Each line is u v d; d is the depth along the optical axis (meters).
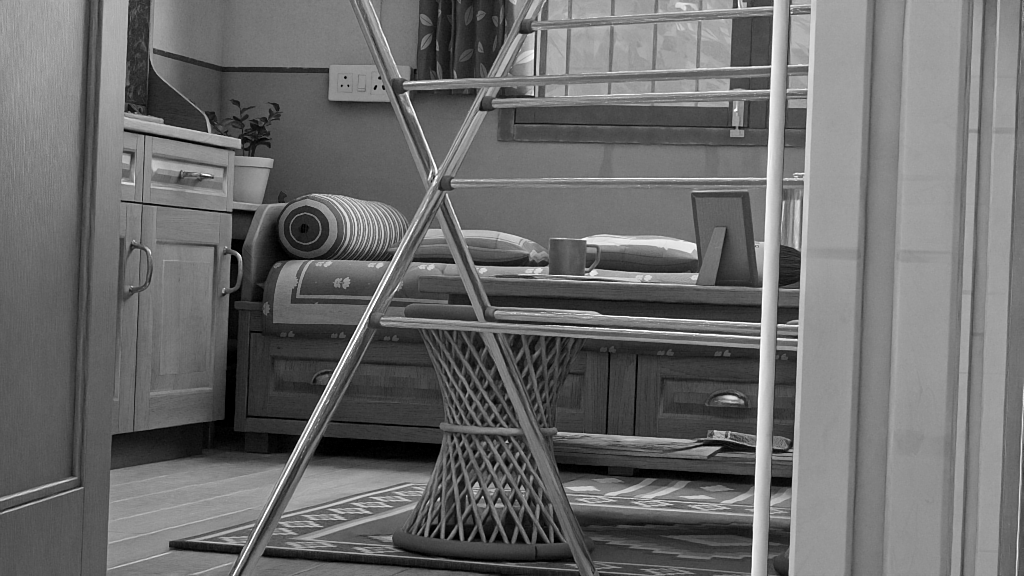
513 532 3.365
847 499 0.532
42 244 2.033
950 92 0.526
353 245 5.017
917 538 0.528
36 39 1.991
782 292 3.292
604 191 5.419
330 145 5.622
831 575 0.533
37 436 2.040
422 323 2.449
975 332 1.368
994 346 1.358
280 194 5.386
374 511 3.698
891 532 0.529
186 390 4.613
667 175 5.375
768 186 0.779
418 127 2.578
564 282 3.387
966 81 0.536
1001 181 1.358
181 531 3.396
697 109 5.348
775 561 3.080
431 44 5.478
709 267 3.375
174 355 4.537
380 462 4.791
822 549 0.534
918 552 0.528
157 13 5.304
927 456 0.527
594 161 5.427
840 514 0.533
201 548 3.165
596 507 3.939
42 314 2.041
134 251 4.324
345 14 5.614
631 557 3.238
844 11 0.533
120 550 3.142
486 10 5.435
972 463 1.368
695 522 3.756
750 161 5.317
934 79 0.527
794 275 3.644
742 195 3.348
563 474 4.669
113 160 2.223
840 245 0.533
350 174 5.606
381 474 4.503
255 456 4.820
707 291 3.324
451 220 2.632
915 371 0.528
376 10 5.580
